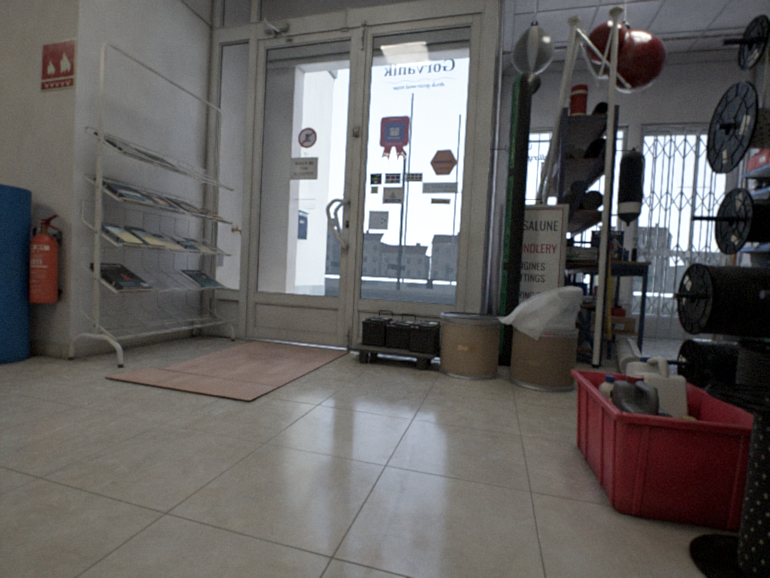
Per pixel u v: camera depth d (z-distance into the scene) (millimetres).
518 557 891
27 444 1293
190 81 3231
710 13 3789
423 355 2592
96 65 2466
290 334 3306
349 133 3118
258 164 3343
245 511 1010
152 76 2874
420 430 1610
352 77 3098
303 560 848
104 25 2495
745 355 1198
